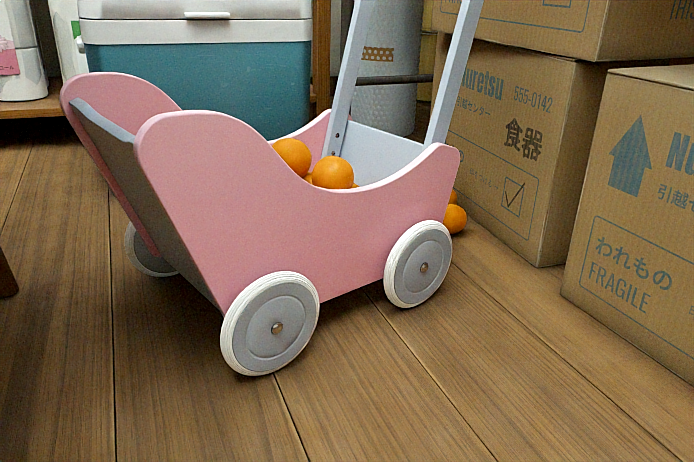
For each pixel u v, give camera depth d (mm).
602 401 591
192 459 507
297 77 1078
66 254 850
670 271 617
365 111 1446
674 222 605
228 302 570
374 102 1429
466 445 531
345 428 546
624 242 668
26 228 928
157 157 471
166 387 591
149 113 674
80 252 857
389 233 692
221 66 1016
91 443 521
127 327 686
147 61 966
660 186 614
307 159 663
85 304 729
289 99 1090
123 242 891
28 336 665
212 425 545
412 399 585
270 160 544
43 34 1571
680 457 526
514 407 579
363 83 1249
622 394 601
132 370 614
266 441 528
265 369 601
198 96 1022
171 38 964
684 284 604
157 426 542
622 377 626
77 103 602
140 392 584
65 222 953
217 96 1035
